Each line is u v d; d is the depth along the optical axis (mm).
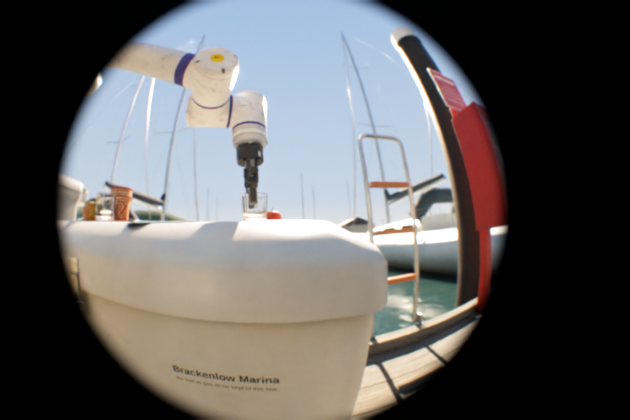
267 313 232
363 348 244
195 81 353
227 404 220
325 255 255
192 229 304
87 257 235
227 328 243
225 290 237
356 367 237
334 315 233
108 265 235
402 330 792
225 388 226
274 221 333
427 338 719
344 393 227
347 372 234
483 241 778
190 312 229
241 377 231
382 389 456
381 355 702
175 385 222
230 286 238
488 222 665
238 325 245
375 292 239
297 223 318
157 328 239
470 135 745
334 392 228
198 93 383
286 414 219
